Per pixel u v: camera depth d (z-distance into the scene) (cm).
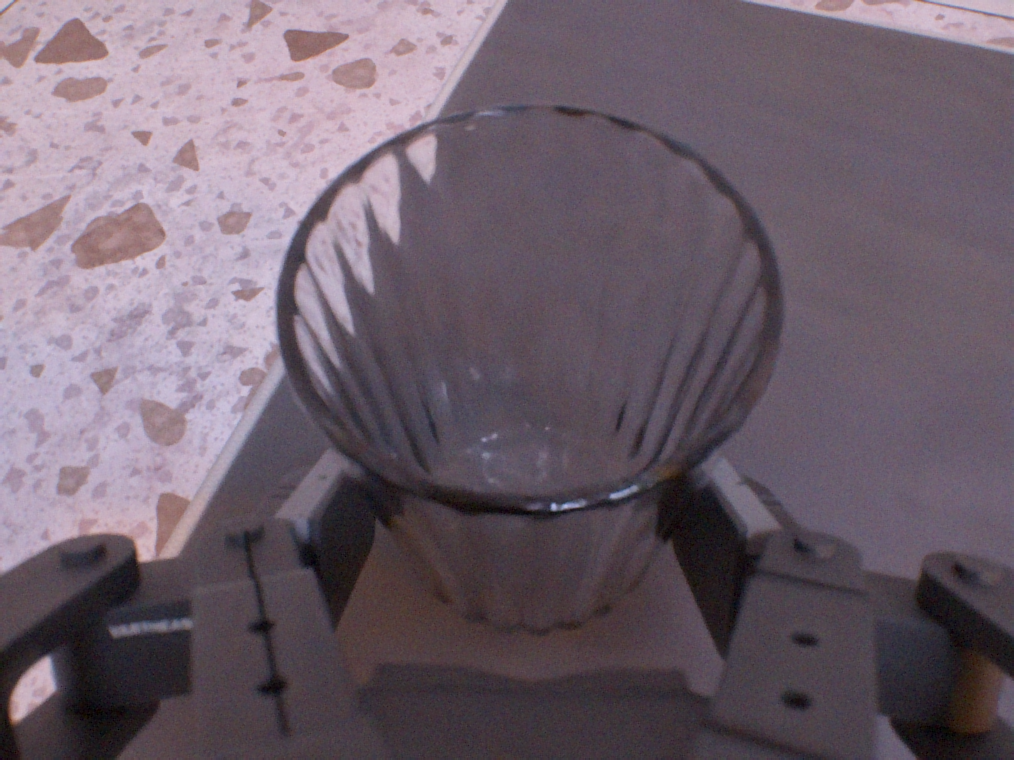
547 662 15.9
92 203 23.7
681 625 16.2
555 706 6.1
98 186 24.1
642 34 27.3
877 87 25.4
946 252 21.5
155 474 18.6
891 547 17.0
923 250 21.5
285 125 25.3
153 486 18.4
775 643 6.1
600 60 26.5
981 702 8.1
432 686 6.4
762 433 18.6
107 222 23.2
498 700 6.2
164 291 21.7
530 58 26.7
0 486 18.5
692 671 15.7
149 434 19.2
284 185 23.8
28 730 8.0
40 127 25.8
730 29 27.3
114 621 8.1
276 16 28.7
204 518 17.8
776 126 24.5
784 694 5.5
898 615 8.3
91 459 18.9
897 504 17.5
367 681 15.8
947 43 26.6
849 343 19.9
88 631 8.0
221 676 5.5
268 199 23.5
